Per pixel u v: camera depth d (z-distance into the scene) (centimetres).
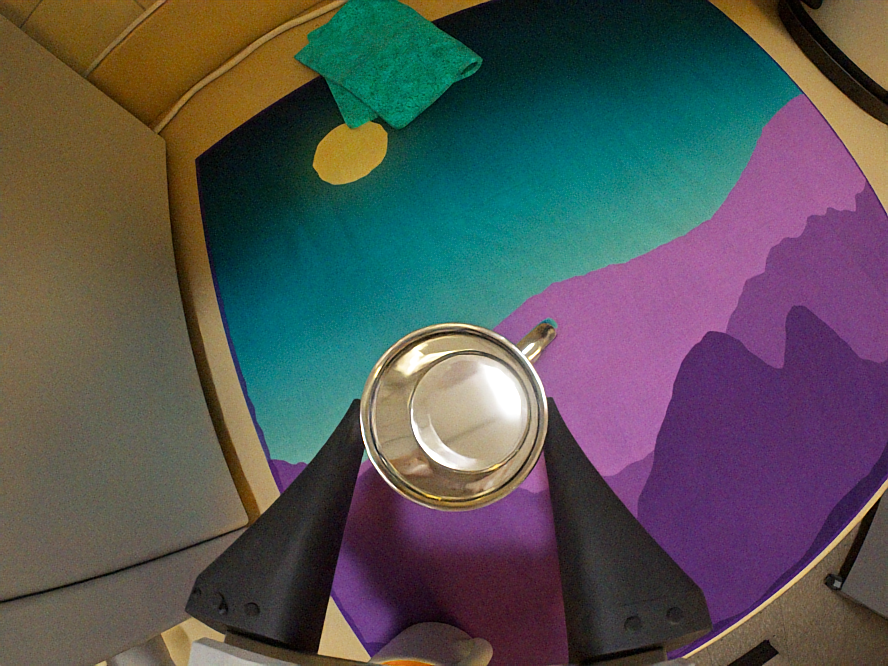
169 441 16.4
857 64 14.2
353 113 23.4
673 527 16.4
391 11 24.2
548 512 17.8
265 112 25.8
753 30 19.9
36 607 5.3
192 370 20.8
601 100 21.0
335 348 21.2
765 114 18.7
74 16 14.5
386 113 22.6
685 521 16.4
